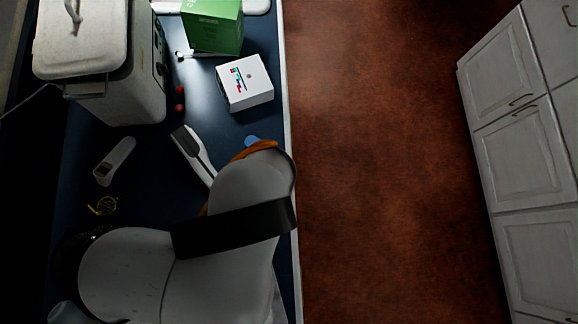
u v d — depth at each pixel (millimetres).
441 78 1870
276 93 783
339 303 1468
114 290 201
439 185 1678
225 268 206
